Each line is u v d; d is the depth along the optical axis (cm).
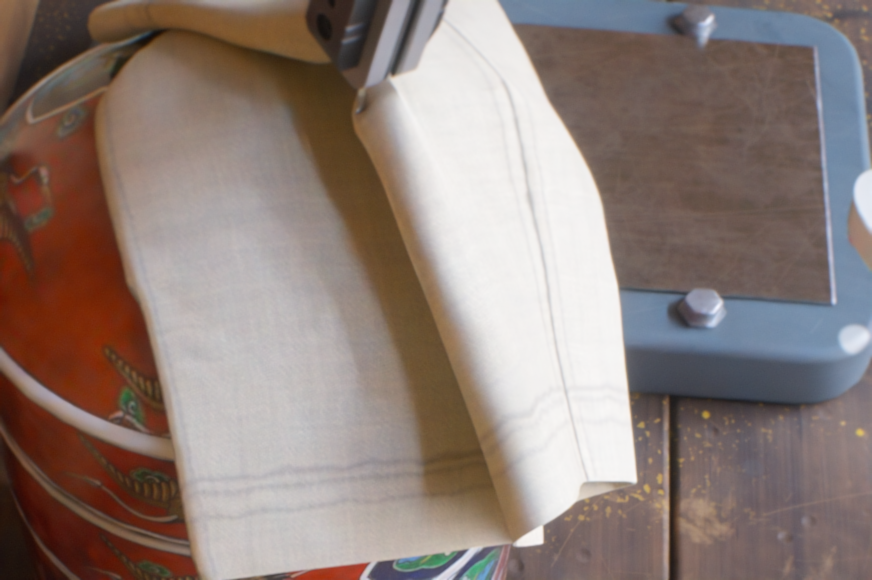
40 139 47.7
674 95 74.5
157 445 45.1
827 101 74.9
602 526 67.5
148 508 47.7
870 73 80.5
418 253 43.2
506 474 43.5
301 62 46.3
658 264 69.7
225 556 45.4
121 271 45.0
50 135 47.5
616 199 71.4
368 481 45.5
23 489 51.9
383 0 40.7
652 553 67.0
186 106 45.4
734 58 75.8
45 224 46.1
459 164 45.4
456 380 45.9
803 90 74.9
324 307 44.6
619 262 69.7
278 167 45.0
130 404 45.0
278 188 44.9
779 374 68.8
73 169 46.5
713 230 70.7
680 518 67.8
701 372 69.1
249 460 44.7
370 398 45.0
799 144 73.2
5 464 53.1
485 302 43.4
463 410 46.1
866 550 67.2
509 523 44.0
